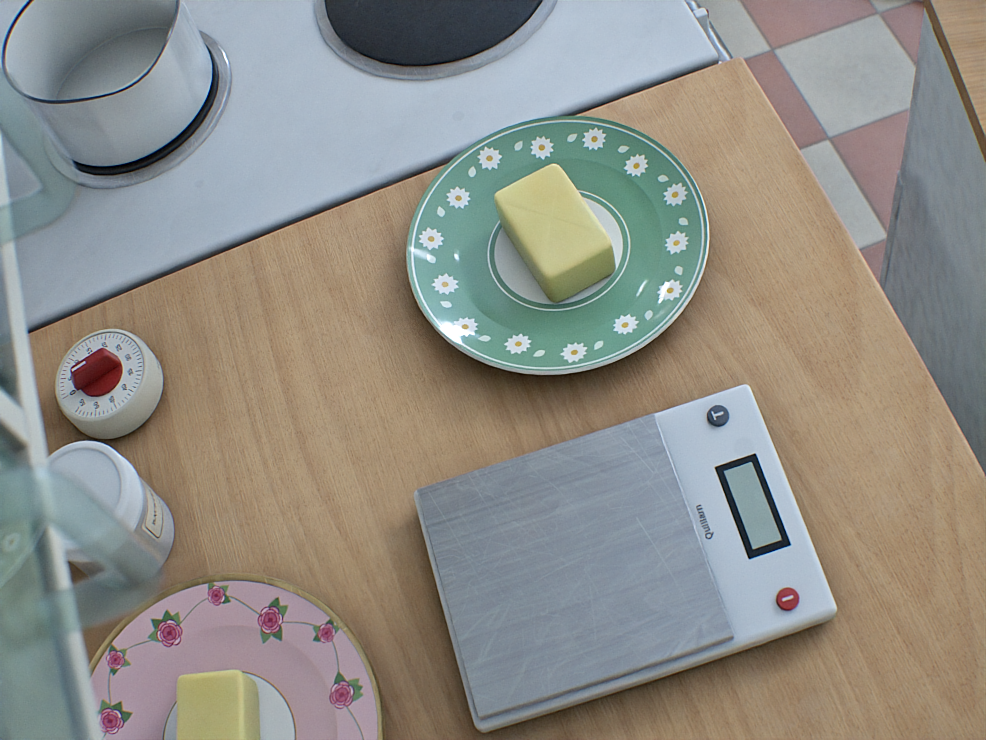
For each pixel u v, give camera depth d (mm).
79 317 882
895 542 717
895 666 684
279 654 736
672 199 830
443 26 942
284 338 846
